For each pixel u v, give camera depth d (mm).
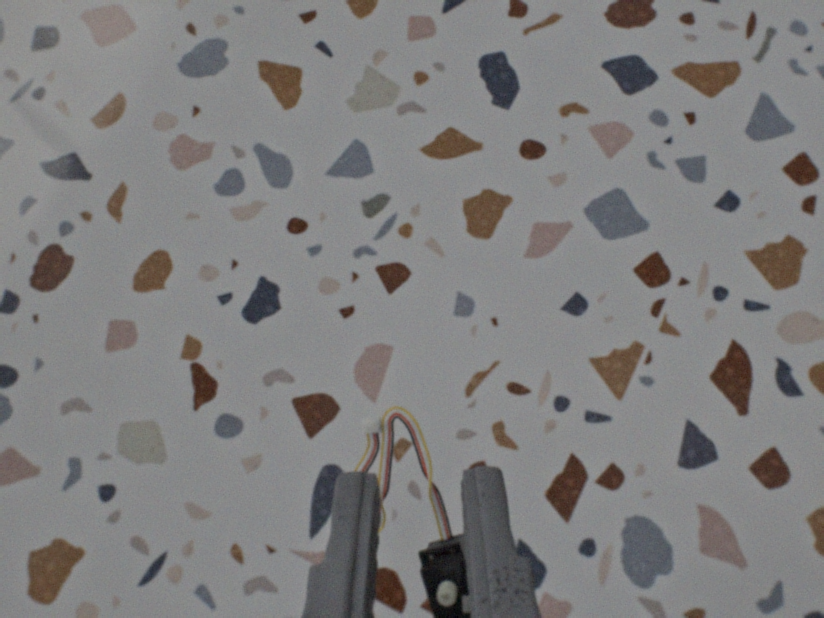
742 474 275
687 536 270
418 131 321
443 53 332
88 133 328
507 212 309
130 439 289
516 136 319
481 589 153
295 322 299
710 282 297
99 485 284
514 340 293
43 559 277
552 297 298
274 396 291
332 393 291
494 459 281
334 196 314
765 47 326
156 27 342
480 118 322
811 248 299
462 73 329
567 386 287
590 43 330
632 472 277
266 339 298
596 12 335
